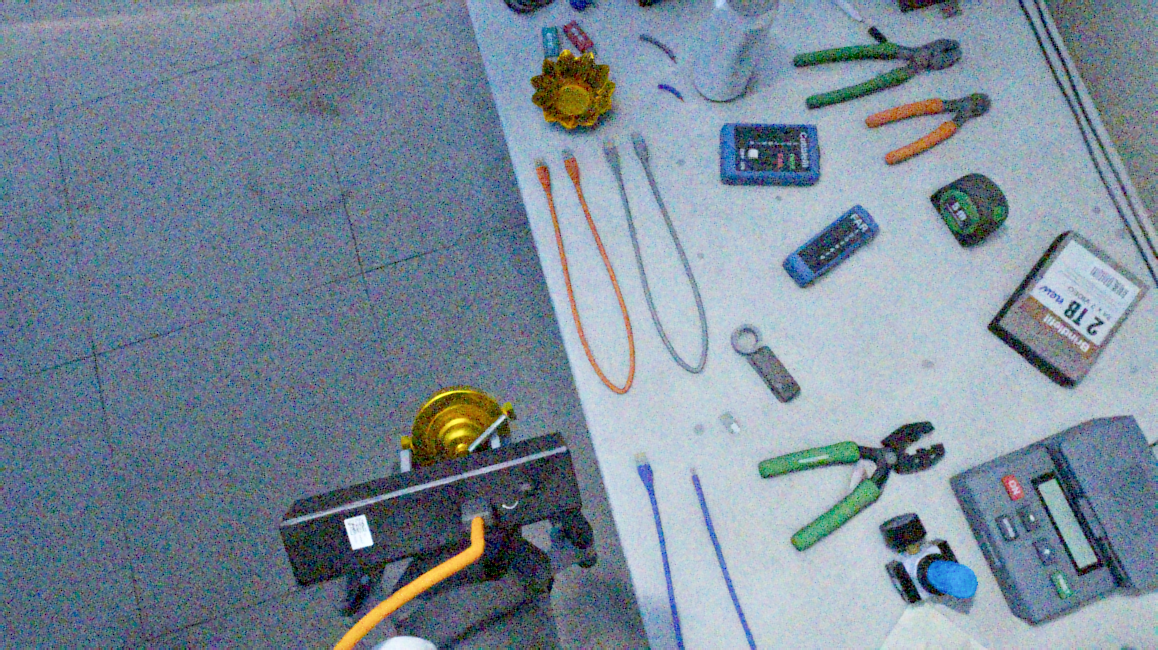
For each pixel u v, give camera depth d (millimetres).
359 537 276
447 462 300
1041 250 767
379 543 278
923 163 791
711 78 765
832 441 726
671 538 707
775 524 709
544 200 786
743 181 775
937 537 704
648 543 706
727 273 766
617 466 723
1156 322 749
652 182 783
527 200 787
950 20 829
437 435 418
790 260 741
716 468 722
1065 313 725
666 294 762
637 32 831
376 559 279
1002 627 685
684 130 803
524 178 792
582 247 774
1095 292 729
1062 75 812
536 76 784
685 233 776
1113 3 803
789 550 703
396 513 278
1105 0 812
